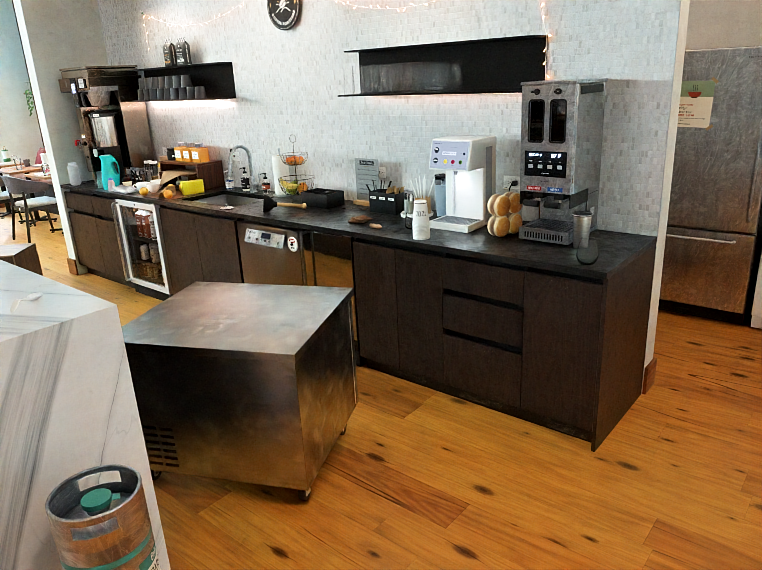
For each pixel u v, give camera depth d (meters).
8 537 1.659
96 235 5.426
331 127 4.142
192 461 2.553
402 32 3.573
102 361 1.785
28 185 7.016
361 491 2.600
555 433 2.943
